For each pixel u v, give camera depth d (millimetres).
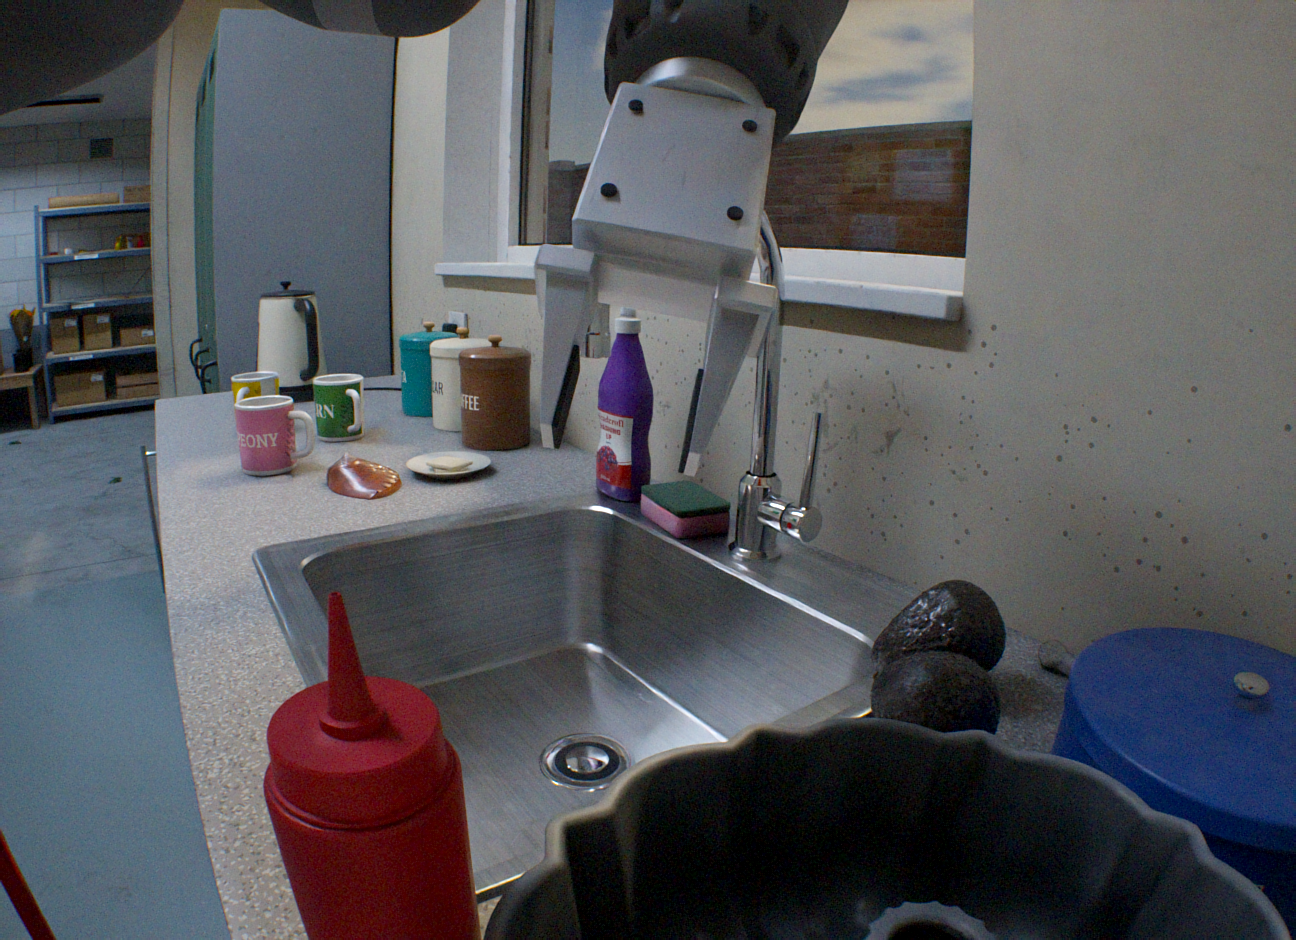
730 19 286
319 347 1474
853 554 751
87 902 1119
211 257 1613
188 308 2463
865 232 5011
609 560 875
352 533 755
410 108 1622
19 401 5241
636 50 304
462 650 823
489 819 598
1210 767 270
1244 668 348
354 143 1676
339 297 1757
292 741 165
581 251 263
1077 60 481
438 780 176
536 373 1249
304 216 1653
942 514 658
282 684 480
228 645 522
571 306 259
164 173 2274
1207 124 412
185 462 996
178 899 1193
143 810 1415
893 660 492
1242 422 431
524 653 871
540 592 872
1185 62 413
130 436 4767
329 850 156
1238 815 240
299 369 1432
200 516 787
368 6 327
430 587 788
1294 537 407
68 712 1708
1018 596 601
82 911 1093
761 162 278
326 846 156
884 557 719
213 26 2222
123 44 363
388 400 1472
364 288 1789
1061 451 555
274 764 162
